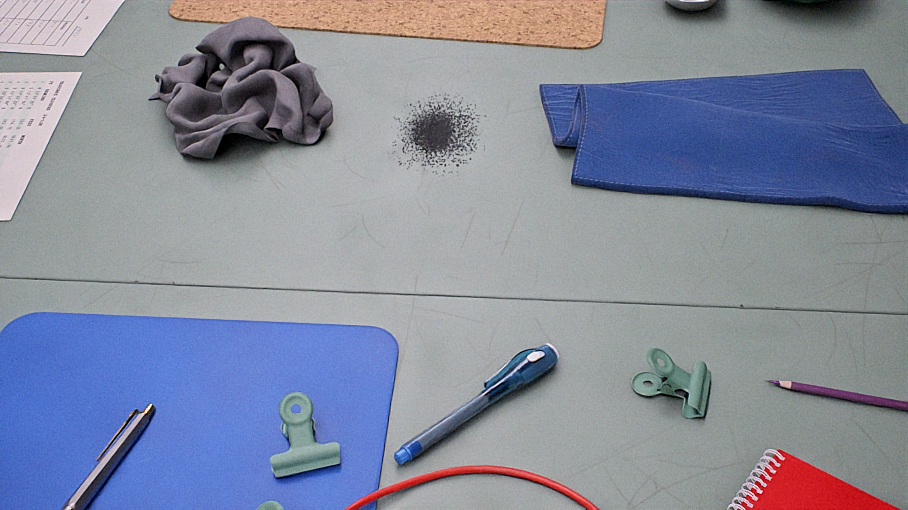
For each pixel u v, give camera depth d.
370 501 0.638
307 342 0.743
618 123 0.912
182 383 0.715
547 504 0.644
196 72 0.963
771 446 0.676
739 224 0.840
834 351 0.737
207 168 0.899
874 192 0.859
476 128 0.941
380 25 1.073
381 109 0.964
